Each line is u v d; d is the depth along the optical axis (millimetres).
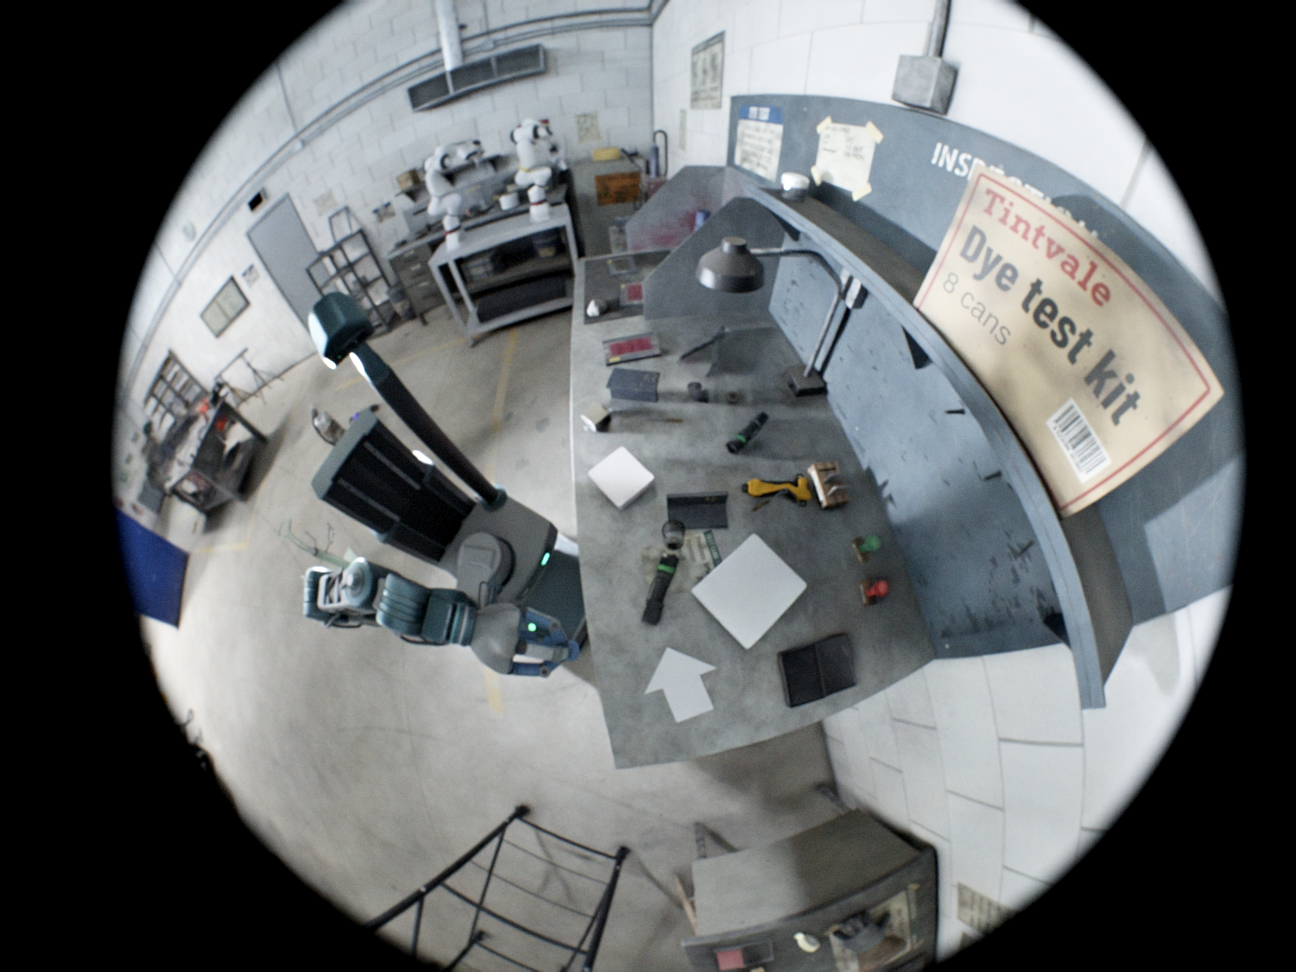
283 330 2085
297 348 2412
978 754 299
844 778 818
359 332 299
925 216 347
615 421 778
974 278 212
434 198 1339
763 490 665
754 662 505
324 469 421
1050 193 130
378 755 777
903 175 345
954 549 446
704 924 253
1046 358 163
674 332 960
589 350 918
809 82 418
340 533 1437
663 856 719
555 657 377
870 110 318
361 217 1731
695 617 551
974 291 218
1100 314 95
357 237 1876
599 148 2134
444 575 1386
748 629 512
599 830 787
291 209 1112
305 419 1994
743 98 669
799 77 434
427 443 572
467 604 580
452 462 651
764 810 849
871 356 608
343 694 910
